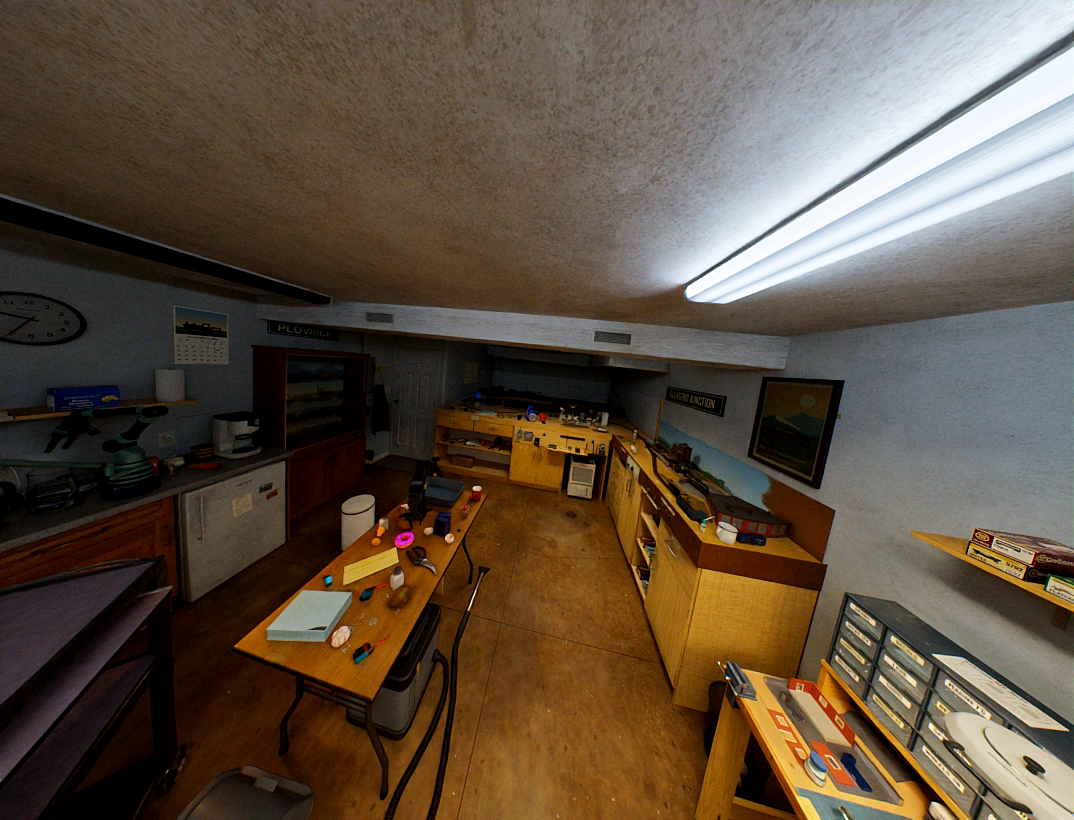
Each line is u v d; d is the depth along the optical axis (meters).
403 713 1.011
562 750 1.056
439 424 3.501
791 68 0.239
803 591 1.114
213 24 0.252
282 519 1.912
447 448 4.022
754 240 0.535
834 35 0.213
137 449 1.233
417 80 0.290
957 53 0.213
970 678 0.547
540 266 0.826
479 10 0.224
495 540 2.323
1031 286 0.573
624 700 1.247
